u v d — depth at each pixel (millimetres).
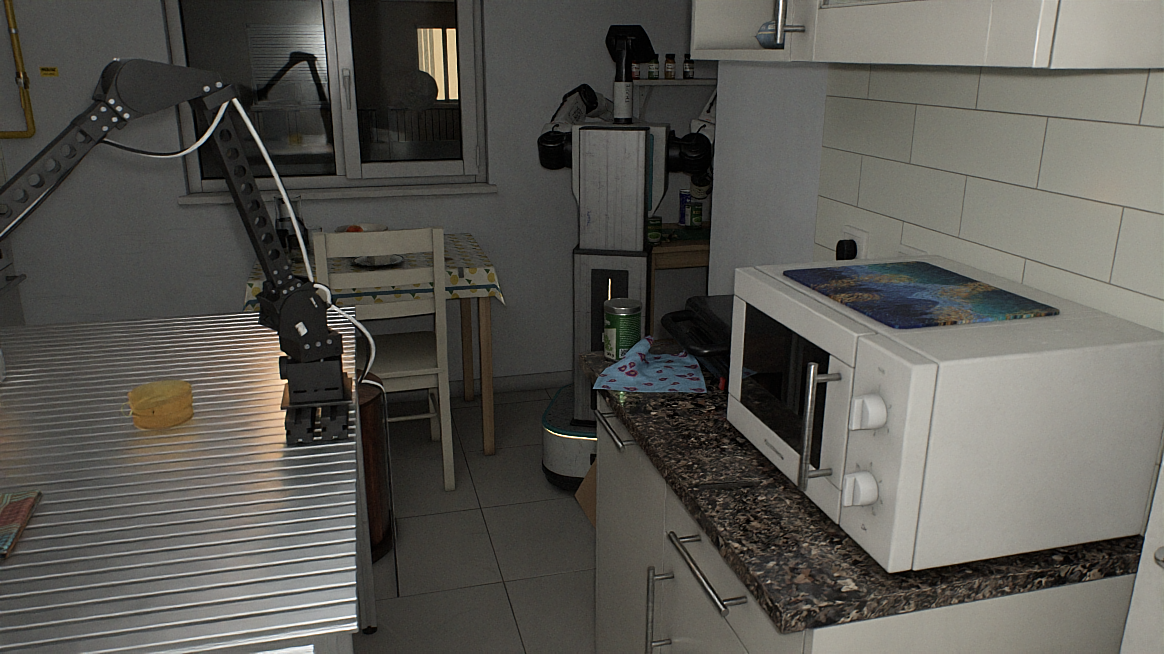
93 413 1505
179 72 1181
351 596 998
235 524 1150
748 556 1072
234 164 1282
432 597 2529
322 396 1433
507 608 2479
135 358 1767
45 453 1351
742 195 2201
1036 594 1057
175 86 1182
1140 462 1058
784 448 1240
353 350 1816
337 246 2775
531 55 3646
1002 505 1022
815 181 1851
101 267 3467
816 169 1843
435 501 3066
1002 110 1299
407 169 3686
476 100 3696
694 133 2921
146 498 1216
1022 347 987
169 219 3478
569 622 2420
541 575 2635
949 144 1419
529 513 2989
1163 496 928
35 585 1018
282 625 949
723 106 2271
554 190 3837
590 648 2314
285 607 979
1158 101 1049
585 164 2795
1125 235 1108
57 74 3237
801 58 1272
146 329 1958
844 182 1728
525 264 3902
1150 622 956
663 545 1483
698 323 1684
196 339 1883
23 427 1444
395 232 2805
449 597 2529
